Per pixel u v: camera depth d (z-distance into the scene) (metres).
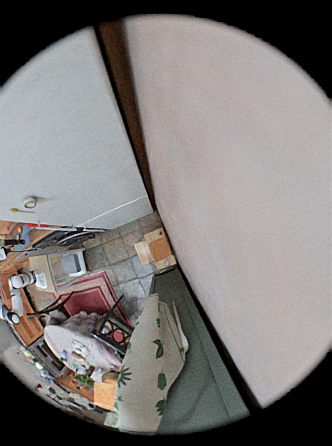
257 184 0.061
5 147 0.080
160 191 0.559
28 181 0.211
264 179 0.054
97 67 0.069
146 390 0.148
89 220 0.831
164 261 1.133
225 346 0.294
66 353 0.738
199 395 0.115
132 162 0.405
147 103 0.171
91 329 1.016
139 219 1.639
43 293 1.552
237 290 0.134
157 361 0.283
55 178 0.279
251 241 0.086
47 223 0.510
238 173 0.074
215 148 0.085
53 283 0.845
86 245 1.616
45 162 0.204
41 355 0.716
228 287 0.164
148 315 0.553
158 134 0.210
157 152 0.289
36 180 0.232
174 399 0.118
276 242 0.058
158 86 0.100
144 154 0.539
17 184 0.185
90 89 0.107
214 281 0.232
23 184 0.204
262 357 0.067
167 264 1.117
